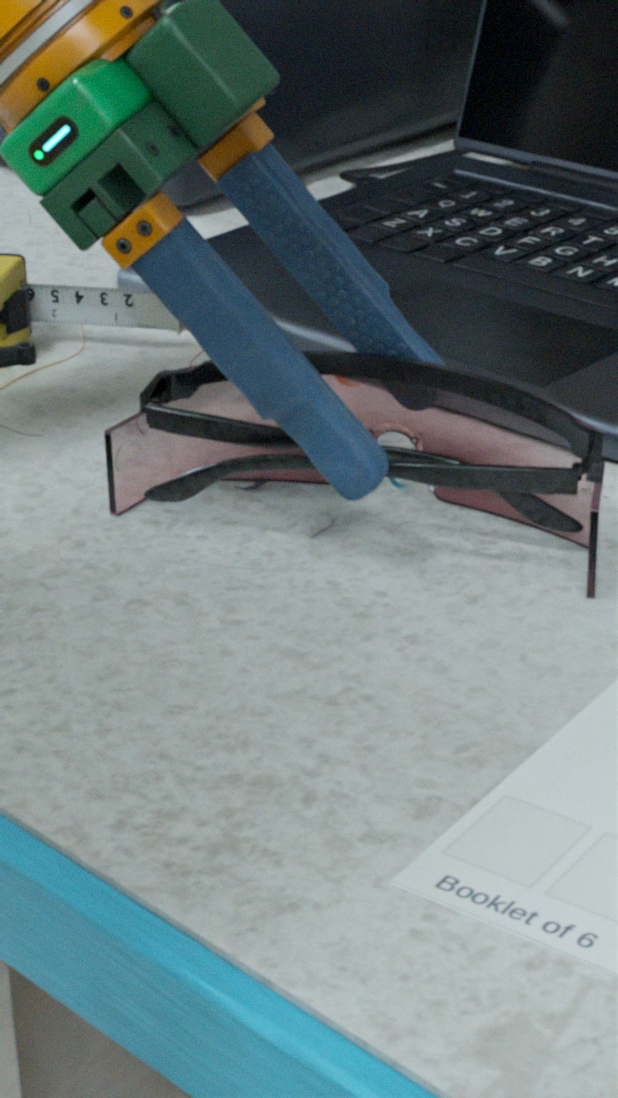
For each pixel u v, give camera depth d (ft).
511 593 2.009
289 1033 1.436
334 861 1.615
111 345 2.625
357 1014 1.451
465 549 2.095
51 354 2.601
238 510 2.186
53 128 1.902
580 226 2.867
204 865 1.613
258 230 2.136
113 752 1.763
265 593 2.017
